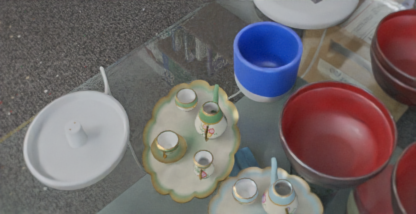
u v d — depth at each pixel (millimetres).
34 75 1173
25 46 1241
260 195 511
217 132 537
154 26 1273
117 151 550
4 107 1110
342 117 547
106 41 1242
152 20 1288
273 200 466
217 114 526
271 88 559
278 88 561
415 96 521
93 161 542
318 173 454
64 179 527
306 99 536
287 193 497
